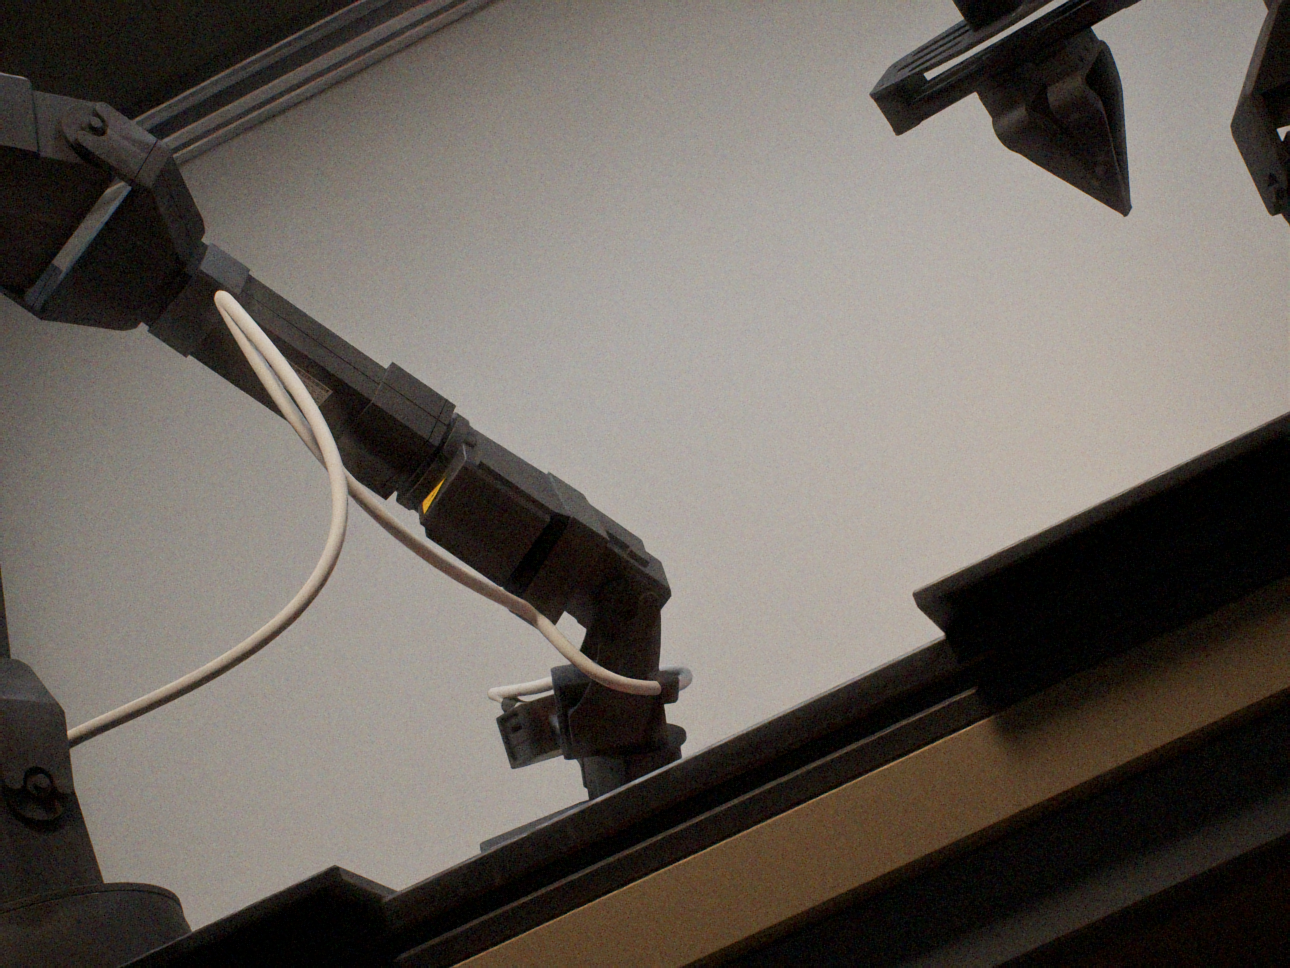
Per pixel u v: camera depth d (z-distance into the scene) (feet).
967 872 3.264
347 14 7.832
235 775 7.556
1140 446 7.106
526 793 7.333
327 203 7.849
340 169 7.861
